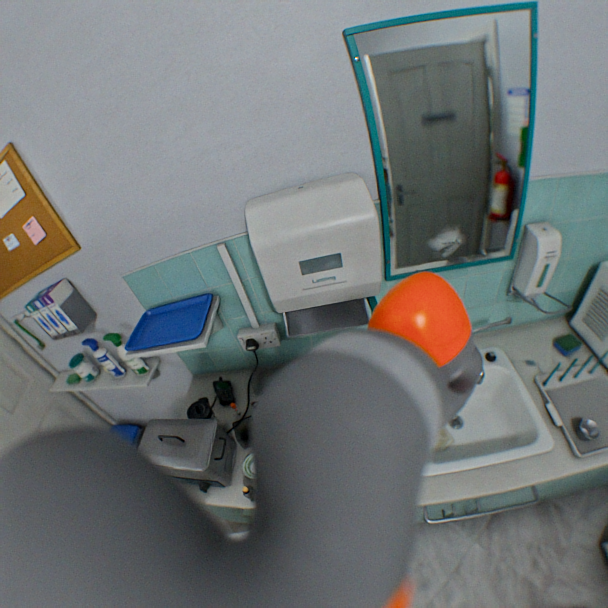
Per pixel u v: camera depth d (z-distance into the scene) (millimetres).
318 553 75
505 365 623
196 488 837
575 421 382
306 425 128
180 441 763
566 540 494
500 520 756
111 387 1209
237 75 436
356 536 77
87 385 1305
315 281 596
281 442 133
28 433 1379
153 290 938
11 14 311
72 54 411
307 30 335
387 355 151
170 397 1506
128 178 661
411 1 230
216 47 394
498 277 593
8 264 967
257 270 802
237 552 84
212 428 760
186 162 609
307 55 376
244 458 859
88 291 1015
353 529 79
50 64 426
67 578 53
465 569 701
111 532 71
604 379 372
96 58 422
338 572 67
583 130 234
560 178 331
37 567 54
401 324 242
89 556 61
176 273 867
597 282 393
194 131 548
